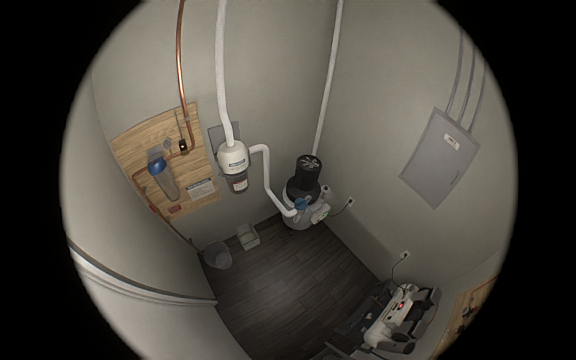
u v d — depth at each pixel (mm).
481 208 266
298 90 922
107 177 281
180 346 191
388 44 467
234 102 721
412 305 491
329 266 1412
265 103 849
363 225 1279
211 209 1117
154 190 650
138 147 456
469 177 353
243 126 864
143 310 186
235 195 1207
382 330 457
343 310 1021
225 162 715
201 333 433
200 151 754
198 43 370
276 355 630
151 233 594
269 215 1802
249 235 1615
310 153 1511
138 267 314
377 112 802
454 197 474
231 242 1518
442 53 210
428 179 574
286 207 1350
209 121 698
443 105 391
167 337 178
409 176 686
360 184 1169
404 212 860
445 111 377
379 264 1204
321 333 837
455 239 462
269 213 1770
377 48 545
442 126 406
